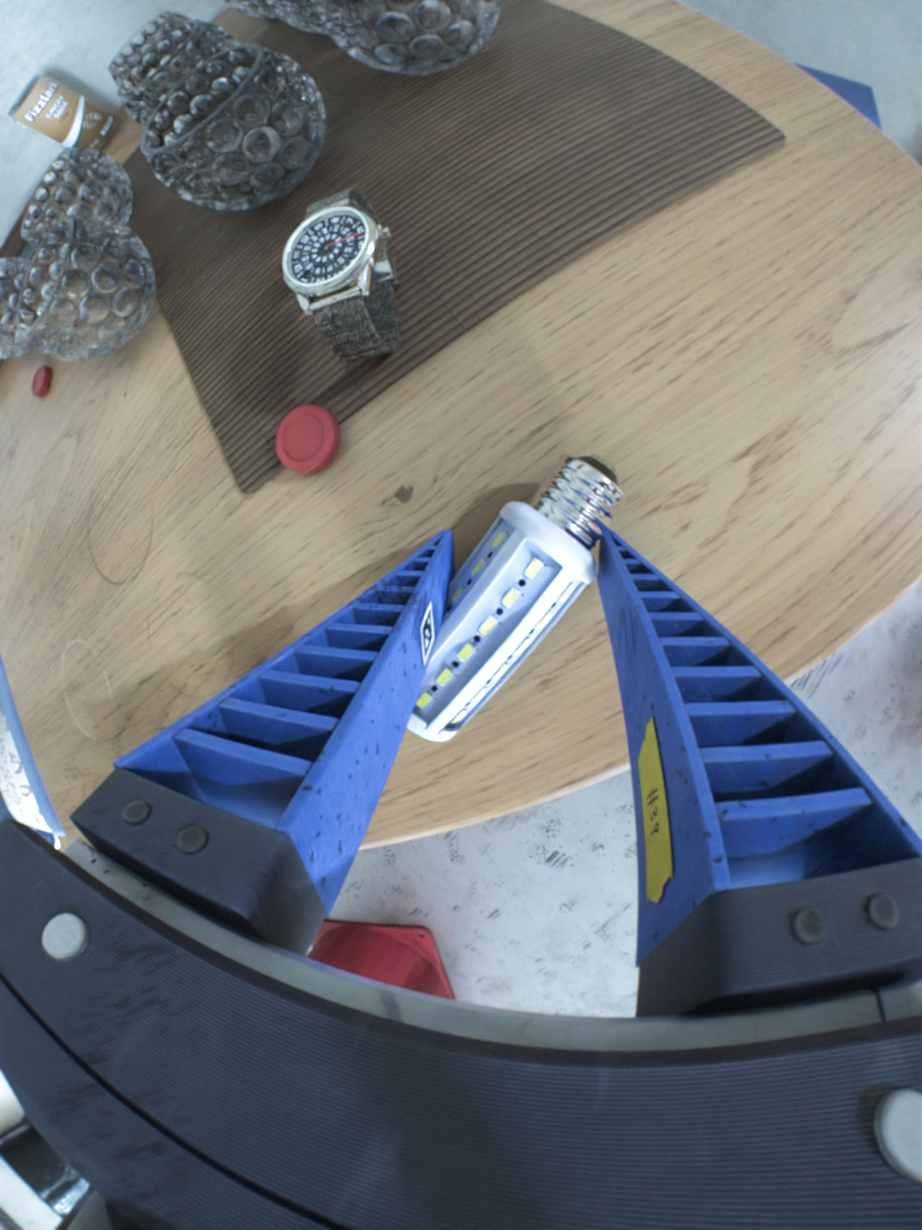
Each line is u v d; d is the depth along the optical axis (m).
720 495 0.115
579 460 0.114
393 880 0.285
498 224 0.144
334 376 0.183
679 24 0.074
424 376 0.166
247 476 0.207
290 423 0.186
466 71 0.139
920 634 0.109
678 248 0.111
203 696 0.230
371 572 0.180
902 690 0.114
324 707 0.081
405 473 0.172
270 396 0.200
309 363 0.189
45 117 0.247
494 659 0.125
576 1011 0.205
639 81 0.097
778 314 0.095
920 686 0.106
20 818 0.916
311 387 0.189
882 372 0.072
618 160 0.114
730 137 0.084
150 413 0.249
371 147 0.169
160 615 0.246
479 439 0.157
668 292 0.117
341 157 0.177
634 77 0.098
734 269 0.101
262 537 0.207
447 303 0.157
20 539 0.351
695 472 0.119
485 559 0.132
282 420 0.197
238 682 0.083
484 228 0.147
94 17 0.203
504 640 0.124
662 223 0.113
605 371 0.132
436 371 0.164
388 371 0.171
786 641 0.102
